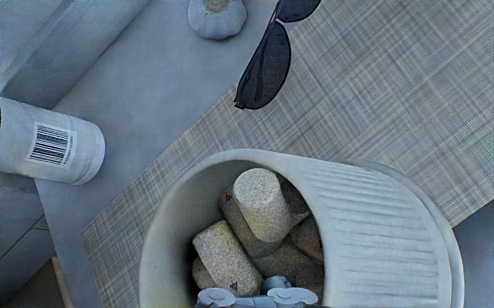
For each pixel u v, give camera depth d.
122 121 0.648
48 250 1.028
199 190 0.389
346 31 0.506
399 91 0.468
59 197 0.685
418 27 0.469
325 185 0.334
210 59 0.591
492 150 0.419
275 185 0.326
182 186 0.375
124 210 0.618
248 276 0.358
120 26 0.667
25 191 0.746
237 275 0.357
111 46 0.683
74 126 0.630
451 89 0.444
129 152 0.633
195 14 0.546
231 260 0.358
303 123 0.513
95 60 0.690
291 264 0.367
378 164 0.436
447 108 0.443
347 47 0.502
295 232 0.406
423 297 0.366
